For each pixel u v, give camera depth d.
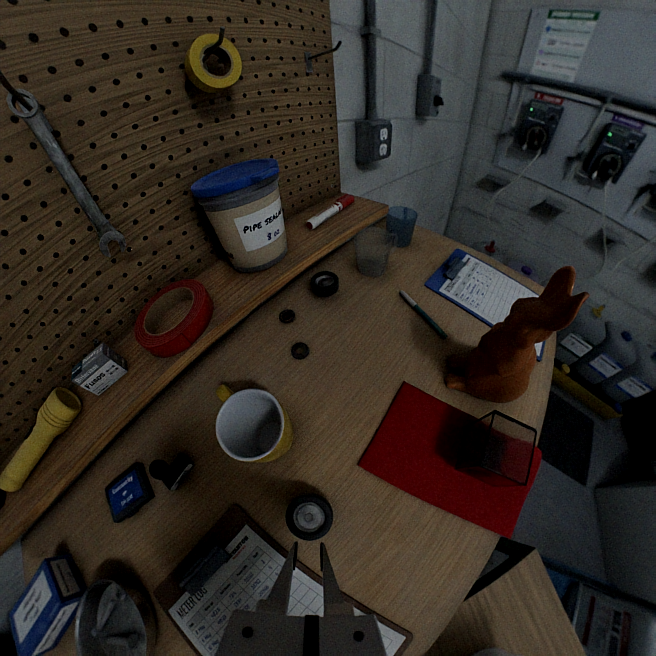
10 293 0.111
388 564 0.198
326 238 0.336
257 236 0.253
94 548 0.181
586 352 0.870
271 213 0.246
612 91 0.316
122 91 0.109
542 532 0.622
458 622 0.201
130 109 0.125
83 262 0.171
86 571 0.155
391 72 0.347
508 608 0.193
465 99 0.690
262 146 0.271
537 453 0.245
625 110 0.318
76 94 0.082
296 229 0.362
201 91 0.164
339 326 0.438
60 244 0.140
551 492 0.730
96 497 0.237
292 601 0.171
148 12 0.075
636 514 0.385
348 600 0.170
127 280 0.228
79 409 0.175
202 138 0.204
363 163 0.486
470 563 0.178
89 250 0.171
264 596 0.174
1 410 0.122
